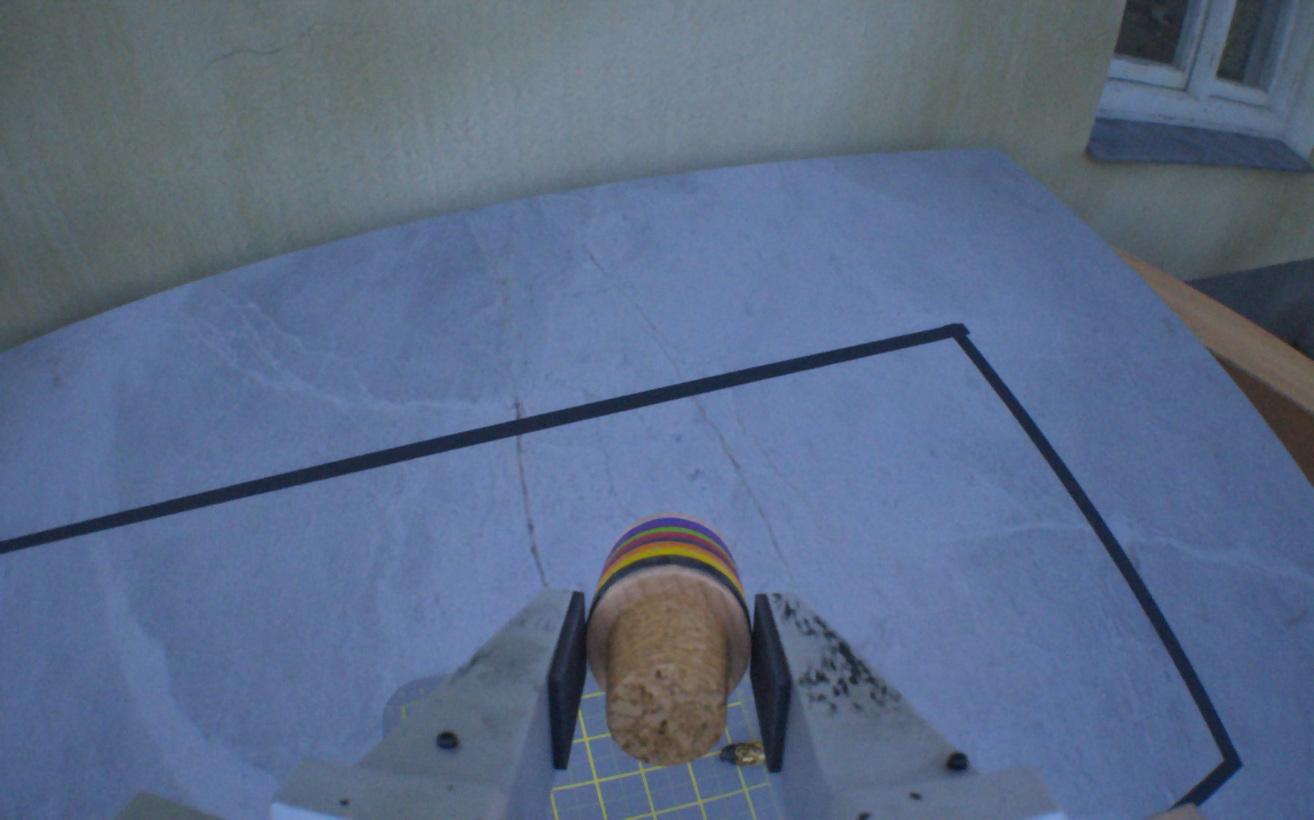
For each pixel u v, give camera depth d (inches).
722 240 26.80
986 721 14.53
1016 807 2.30
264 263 26.36
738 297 24.52
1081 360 22.82
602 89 29.47
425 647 15.93
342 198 29.28
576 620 4.66
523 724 3.31
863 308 24.28
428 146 28.94
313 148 27.04
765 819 13.22
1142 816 12.23
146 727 13.57
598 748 14.34
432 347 22.80
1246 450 19.91
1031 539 17.92
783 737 3.94
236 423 20.52
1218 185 46.16
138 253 26.87
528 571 17.44
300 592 16.70
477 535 18.11
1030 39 32.32
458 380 21.80
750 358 22.51
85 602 15.70
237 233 28.44
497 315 23.83
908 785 2.56
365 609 16.52
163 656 15.00
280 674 15.12
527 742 3.23
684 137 32.45
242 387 21.60
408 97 26.95
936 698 15.04
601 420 20.76
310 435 20.25
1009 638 15.96
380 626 16.23
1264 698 13.63
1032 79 34.45
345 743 14.13
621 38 27.88
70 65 19.24
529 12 25.86
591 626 5.01
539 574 17.39
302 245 30.20
